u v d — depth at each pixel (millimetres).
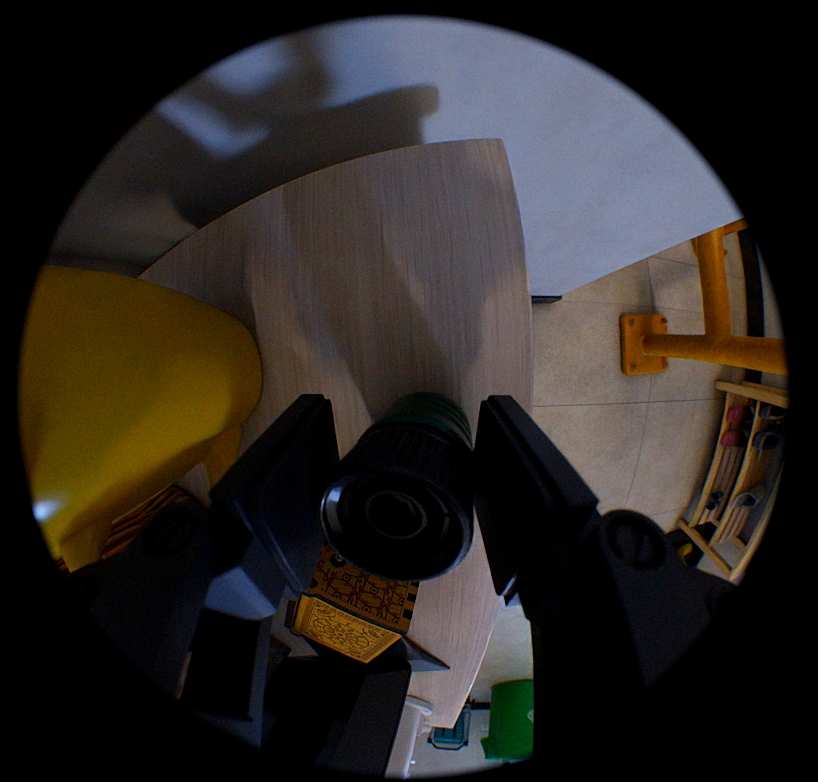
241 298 103
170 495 144
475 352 86
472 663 132
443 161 72
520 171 144
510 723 901
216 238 99
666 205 125
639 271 642
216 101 53
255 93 58
